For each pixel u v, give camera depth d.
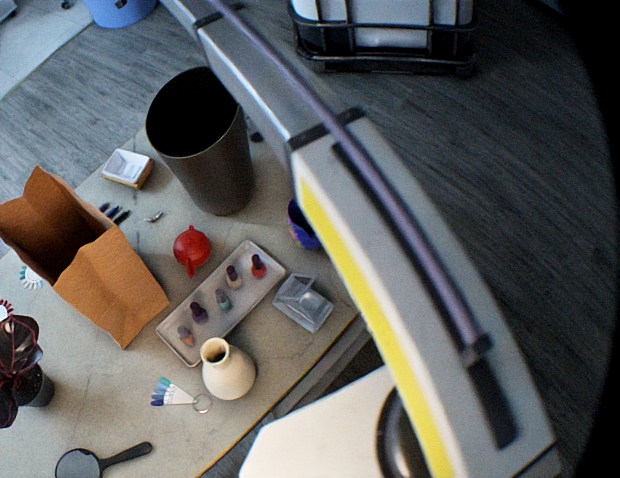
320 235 0.457
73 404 1.142
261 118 0.509
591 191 1.206
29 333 1.088
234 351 0.909
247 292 1.076
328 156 0.409
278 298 0.988
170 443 1.000
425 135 1.781
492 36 1.760
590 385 0.964
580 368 1.022
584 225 1.194
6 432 1.182
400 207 0.328
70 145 2.700
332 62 2.185
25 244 1.141
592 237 1.152
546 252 1.283
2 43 3.587
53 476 1.075
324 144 0.416
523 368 0.245
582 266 1.152
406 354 0.316
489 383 0.256
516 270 1.344
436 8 1.546
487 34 1.781
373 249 0.353
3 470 1.135
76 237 1.222
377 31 1.829
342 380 1.558
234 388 0.911
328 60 2.080
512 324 1.280
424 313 0.310
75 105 2.844
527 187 1.423
